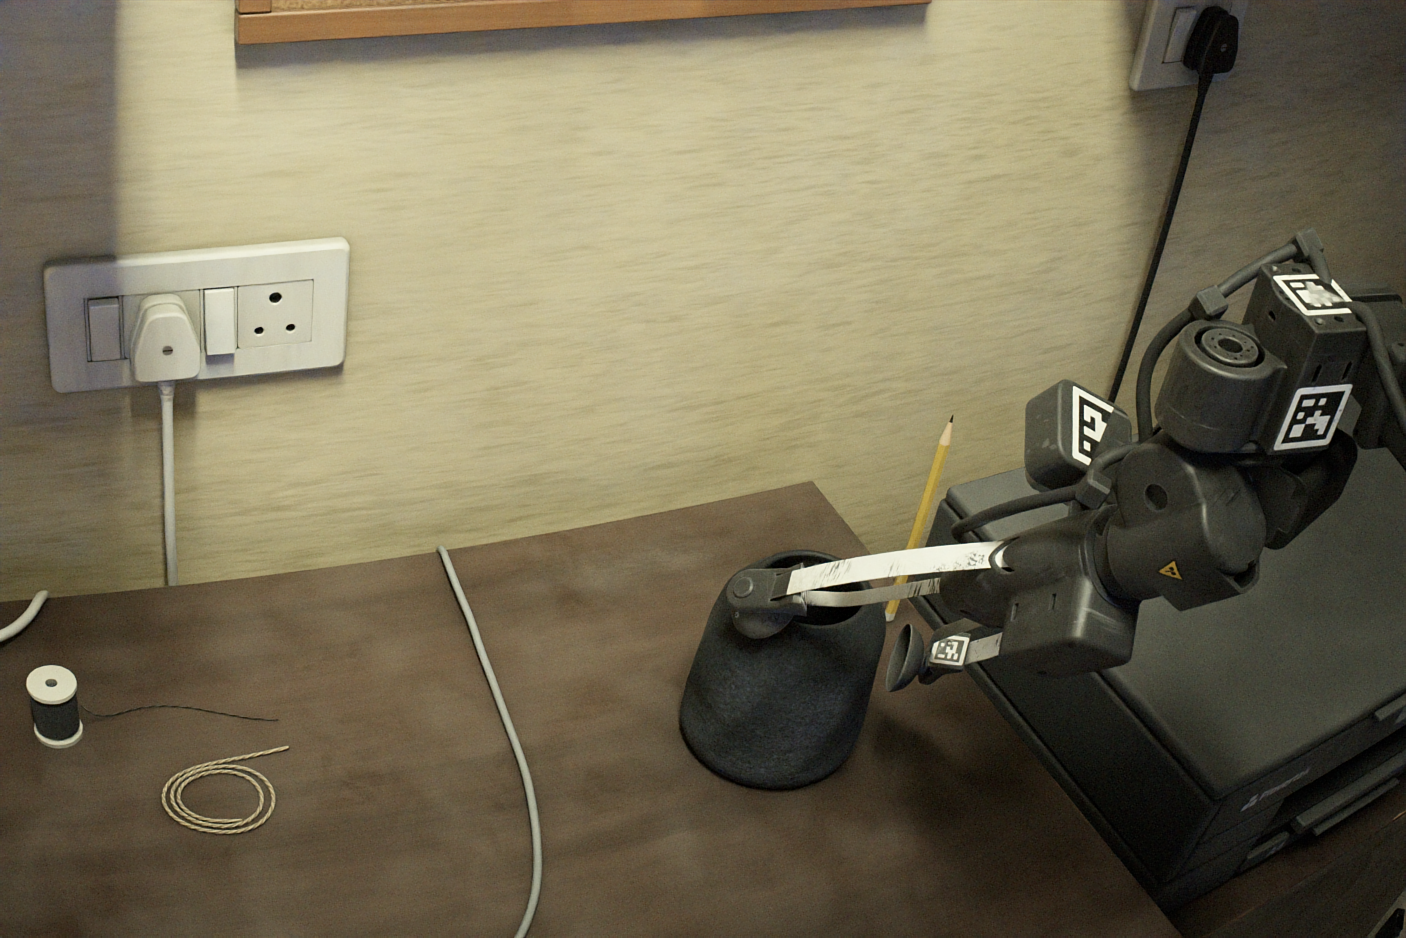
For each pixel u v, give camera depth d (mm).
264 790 746
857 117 982
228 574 962
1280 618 841
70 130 812
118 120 819
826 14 943
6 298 837
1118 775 793
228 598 890
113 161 827
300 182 869
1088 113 1057
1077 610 565
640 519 992
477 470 993
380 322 922
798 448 1086
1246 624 839
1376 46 1161
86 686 804
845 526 991
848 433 1098
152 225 849
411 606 899
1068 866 696
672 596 920
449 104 880
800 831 734
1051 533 598
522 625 889
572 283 957
